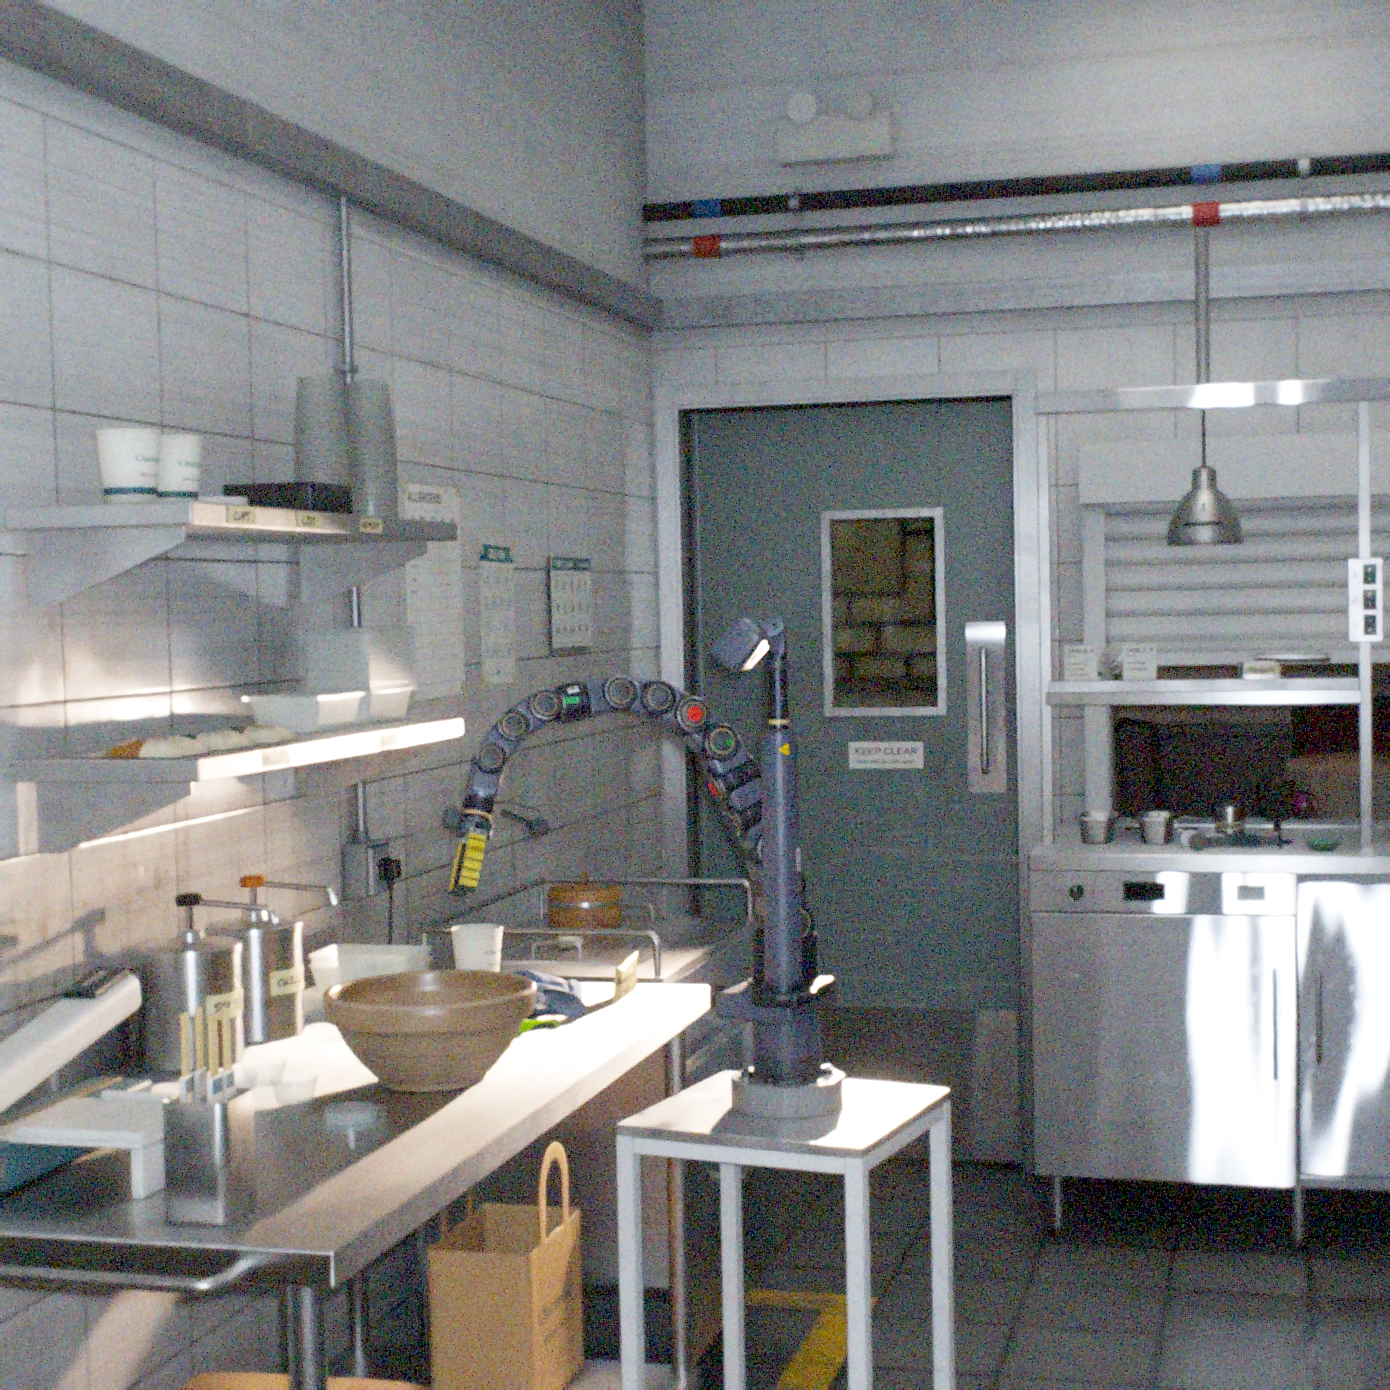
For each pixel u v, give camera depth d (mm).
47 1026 2518
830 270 5710
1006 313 5600
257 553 3558
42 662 2932
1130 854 4972
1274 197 5417
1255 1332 4442
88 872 3042
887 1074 5835
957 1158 5800
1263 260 5431
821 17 5682
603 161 5437
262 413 3580
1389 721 8815
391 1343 4071
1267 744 8958
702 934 4301
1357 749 8789
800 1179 5689
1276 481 5276
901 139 5645
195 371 3357
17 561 2875
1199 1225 5201
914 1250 5049
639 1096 3835
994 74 5576
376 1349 3746
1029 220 5505
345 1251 2183
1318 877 4869
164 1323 3239
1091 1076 5019
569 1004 3367
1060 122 5540
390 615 4095
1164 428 5514
